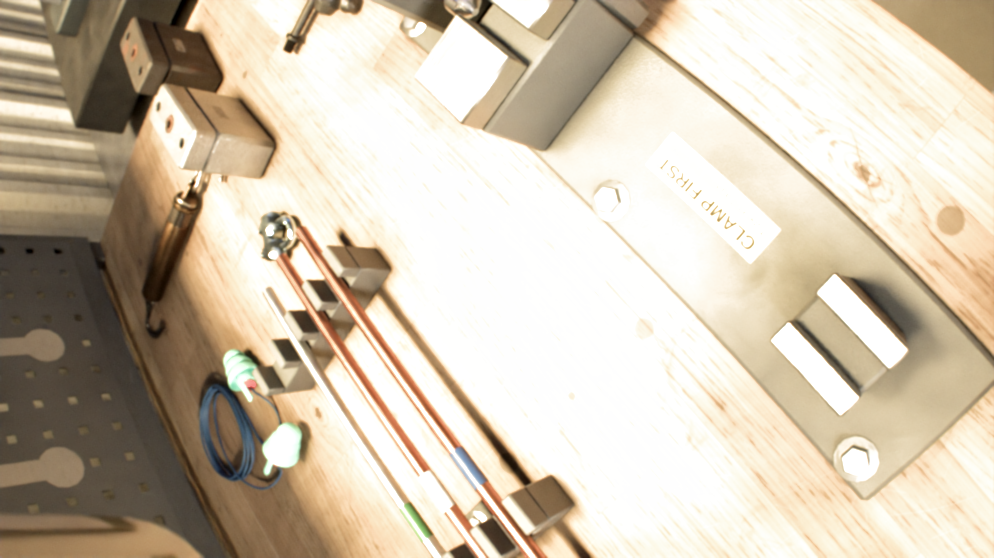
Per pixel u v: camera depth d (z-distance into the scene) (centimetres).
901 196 26.4
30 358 56.6
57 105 96.4
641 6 31.1
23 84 96.2
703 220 31.0
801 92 29.0
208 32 60.2
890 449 25.8
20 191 77.0
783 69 29.4
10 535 7.9
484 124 31.3
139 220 68.8
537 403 38.2
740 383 31.2
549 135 35.2
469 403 41.1
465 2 30.8
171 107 48.3
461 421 41.5
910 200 26.1
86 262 71.3
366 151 46.2
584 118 34.7
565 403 37.1
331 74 48.6
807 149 29.0
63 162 89.5
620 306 35.0
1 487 45.3
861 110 27.3
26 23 112.1
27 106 91.4
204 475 60.9
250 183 54.9
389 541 45.6
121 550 10.0
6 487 45.6
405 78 44.0
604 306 35.6
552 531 37.6
